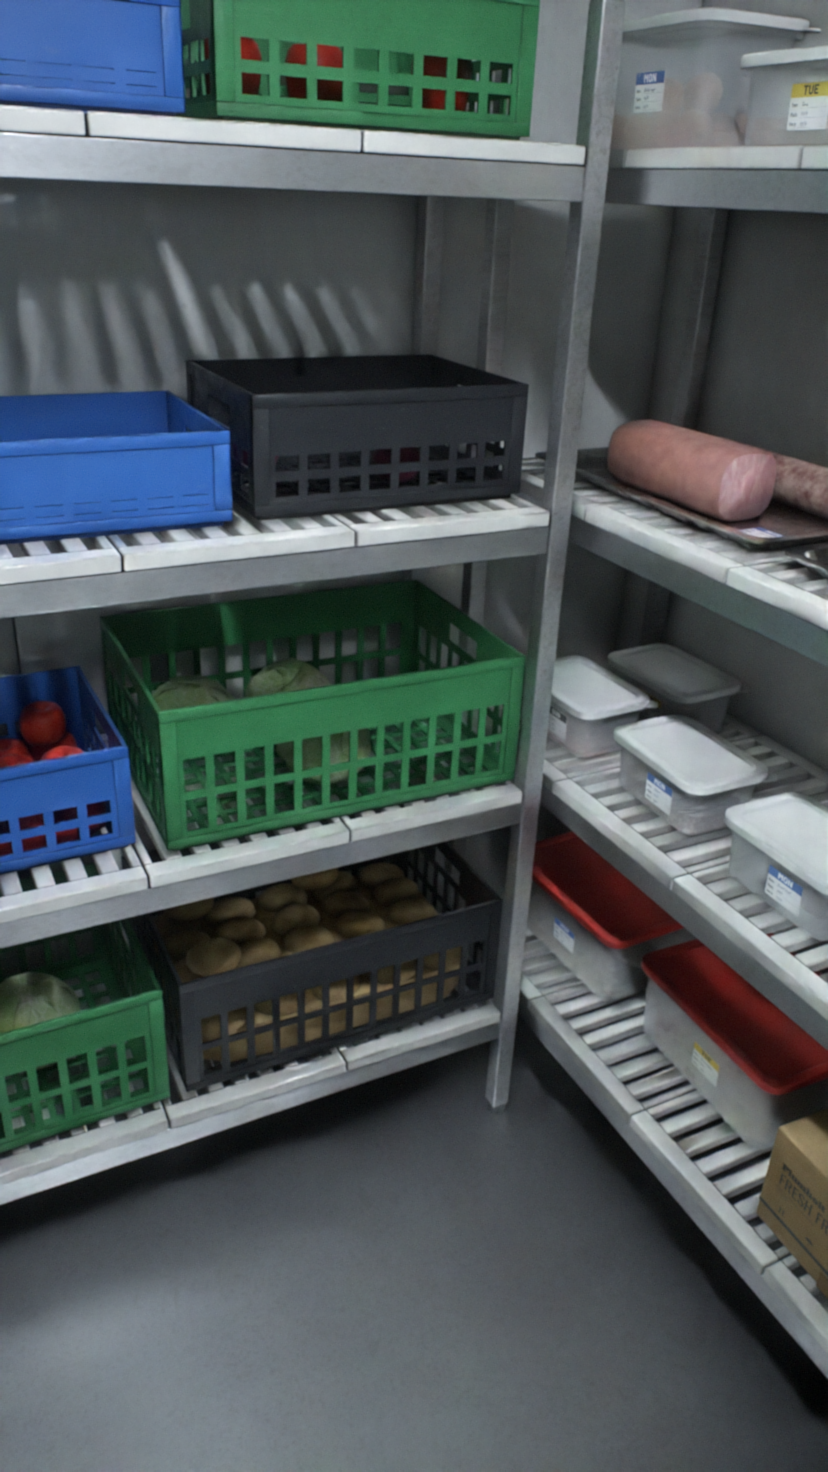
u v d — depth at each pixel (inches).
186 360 61.67
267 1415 59.69
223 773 66.82
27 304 59.89
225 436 52.35
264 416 53.09
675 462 59.52
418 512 58.27
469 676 63.36
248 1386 61.08
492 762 69.51
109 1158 64.81
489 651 67.96
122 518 51.90
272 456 54.23
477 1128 78.59
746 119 55.56
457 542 57.75
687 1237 71.02
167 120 43.17
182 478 52.41
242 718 57.99
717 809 63.86
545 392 77.11
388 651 77.63
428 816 64.75
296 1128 77.93
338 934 77.32
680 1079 70.57
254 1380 61.40
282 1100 69.38
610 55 50.23
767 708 75.97
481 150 49.39
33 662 68.48
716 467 57.04
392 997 72.00
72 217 59.11
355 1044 72.12
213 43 45.59
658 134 56.14
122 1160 65.34
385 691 61.24
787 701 74.15
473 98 56.56
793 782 71.00
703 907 57.48
